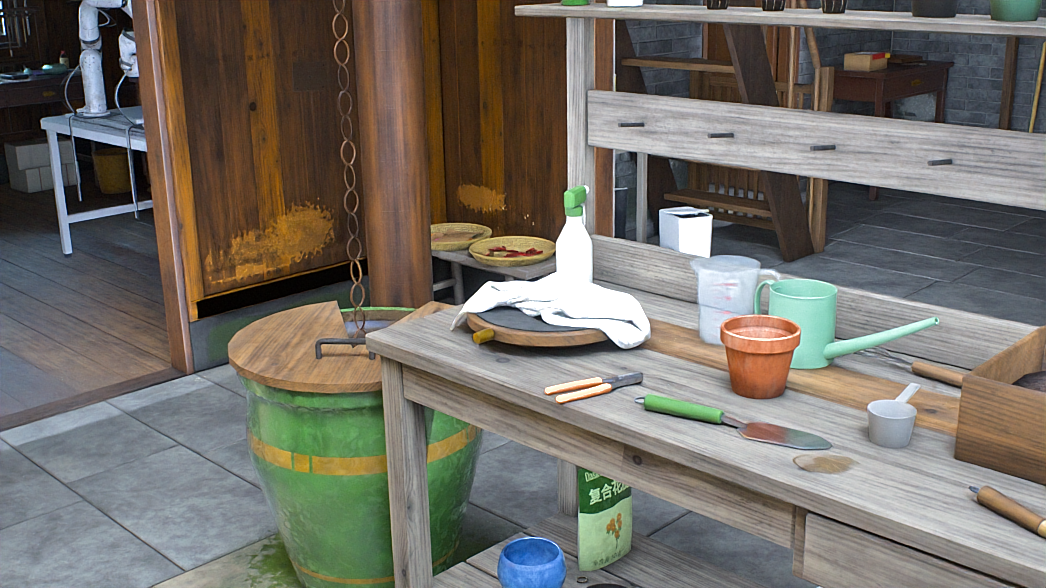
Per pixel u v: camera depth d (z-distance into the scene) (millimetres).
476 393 2032
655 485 1772
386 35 2940
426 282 3184
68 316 4979
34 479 3413
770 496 1616
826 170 2049
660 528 3074
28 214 7011
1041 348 1765
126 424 3811
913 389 1738
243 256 4327
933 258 5638
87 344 4611
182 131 4016
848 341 1929
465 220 4960
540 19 4385
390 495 2293
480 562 2477
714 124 2199
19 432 3757
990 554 1367
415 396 2164
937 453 1633
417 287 3162
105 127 5283
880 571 1489
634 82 5697
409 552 2294
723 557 2912
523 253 4504
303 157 4437
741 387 1848
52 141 5783
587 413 1810
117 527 3118
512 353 2075
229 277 4300
